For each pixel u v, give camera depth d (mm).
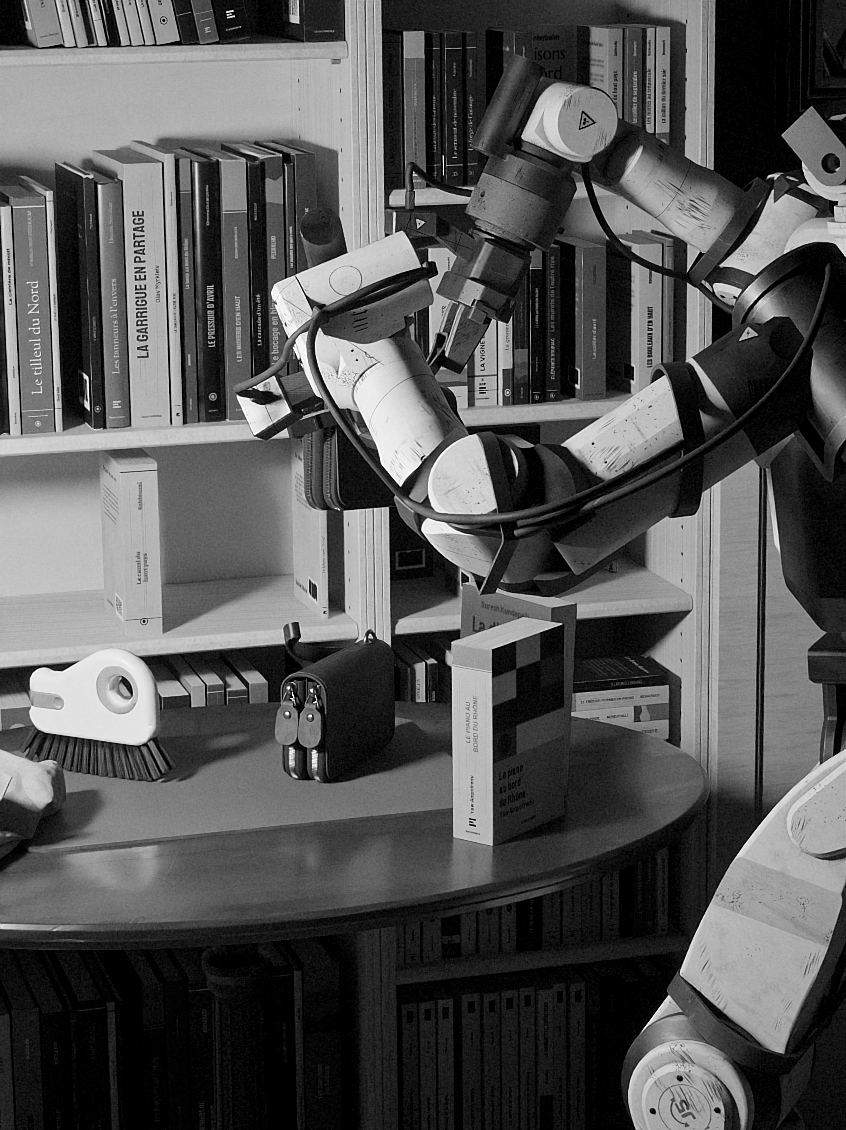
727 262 2803
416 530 2226
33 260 3071
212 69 3321
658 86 3222
